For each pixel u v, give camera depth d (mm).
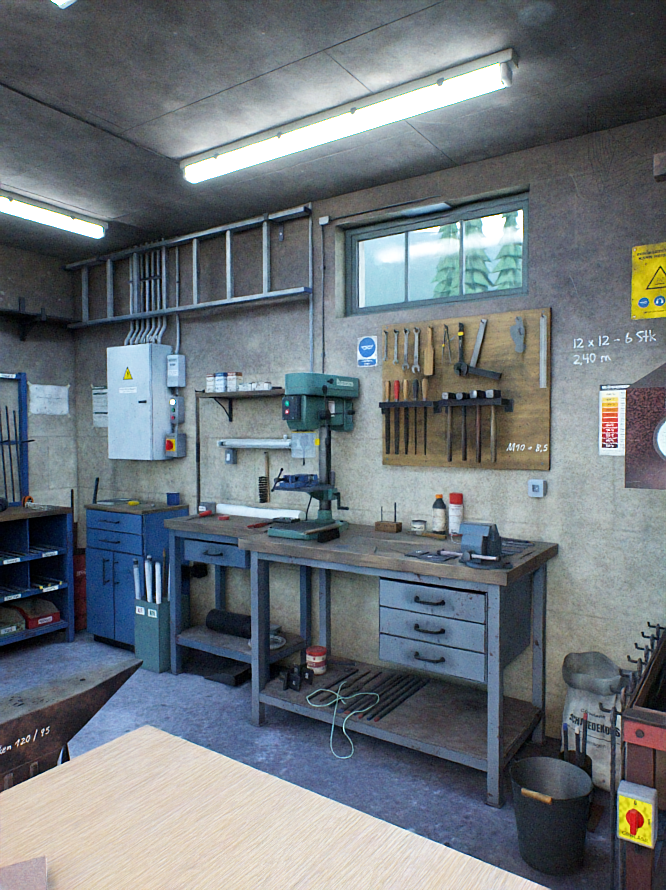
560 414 2780
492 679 2317
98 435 4591
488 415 2943
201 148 2808
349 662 3266
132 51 2084
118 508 3905
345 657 3450
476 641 2349
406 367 3171
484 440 2957
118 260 4408
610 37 2018
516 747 2484
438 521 3019
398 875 680
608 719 2398
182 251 4055
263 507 3743
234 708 3146
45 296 4519
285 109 2467
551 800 1913
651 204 2557
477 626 2345
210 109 2465
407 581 2750
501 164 2891
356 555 2581
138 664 1643
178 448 4029
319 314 3477
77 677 1544
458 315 3029
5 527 4047
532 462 2836
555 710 2830
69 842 737
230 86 2299
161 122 2568
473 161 2954
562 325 2763
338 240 3432
